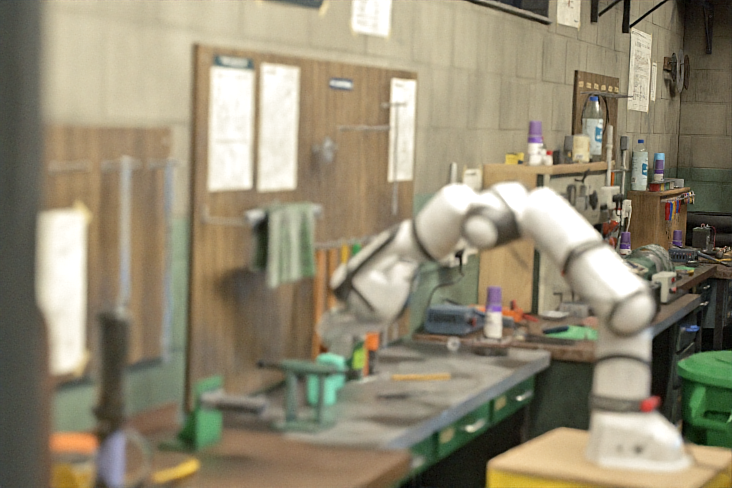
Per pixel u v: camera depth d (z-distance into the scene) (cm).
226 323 342.7
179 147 320.3
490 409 407.3
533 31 590.6
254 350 358.0
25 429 145.6
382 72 428.3
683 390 519.0
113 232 292.9
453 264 493.1
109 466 245.6
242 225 347.5
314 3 383.1
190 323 326.9
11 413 145.2
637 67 793.8
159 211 309.8
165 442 300.5
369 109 420.4
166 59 312.4
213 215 333.2
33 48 142.9
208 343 334.7
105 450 245.5
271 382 368.4
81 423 289.6
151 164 304.9
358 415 343.9
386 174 436.6
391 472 291.4
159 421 314.7
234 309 346.2
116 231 294.0
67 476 238.1
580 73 663.6
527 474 306.6
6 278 144.4
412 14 454.8
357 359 383.3
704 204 933.3
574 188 556.6
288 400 329.0
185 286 326.5
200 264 328.7
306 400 360.0
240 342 350.4
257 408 286.5
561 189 544.6
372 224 428.2
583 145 592.0
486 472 467.0
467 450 468.8
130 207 298.5
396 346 451.6
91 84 285.4
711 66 926.4
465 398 370.0
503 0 617.2
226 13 337.3
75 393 286.9
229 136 338.2
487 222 313.3
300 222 348.2
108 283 292.3
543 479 305.3
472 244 317.3
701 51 928.0
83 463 252.2
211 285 334.4
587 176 584.0
